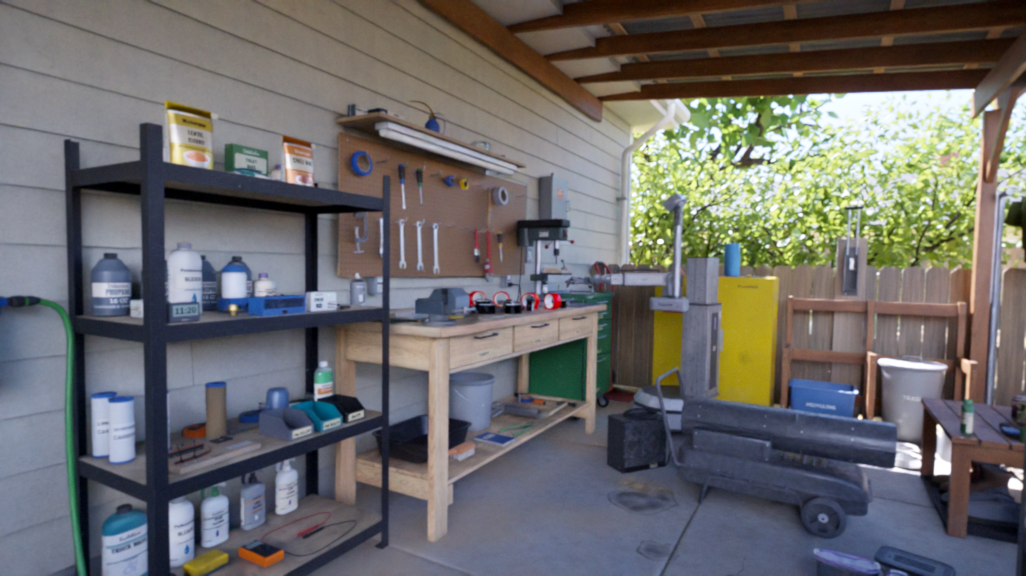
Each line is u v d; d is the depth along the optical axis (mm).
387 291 2183
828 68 3834
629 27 3884
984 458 2341
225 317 1673
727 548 2269
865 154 5805
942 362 3941
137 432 1847
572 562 2141
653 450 3212
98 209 1726
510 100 3924
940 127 5691
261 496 2151
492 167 3309
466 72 3420
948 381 4048
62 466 1673
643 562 2150
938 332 4067
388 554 2177
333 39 2514
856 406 4210
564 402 3667
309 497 2414
